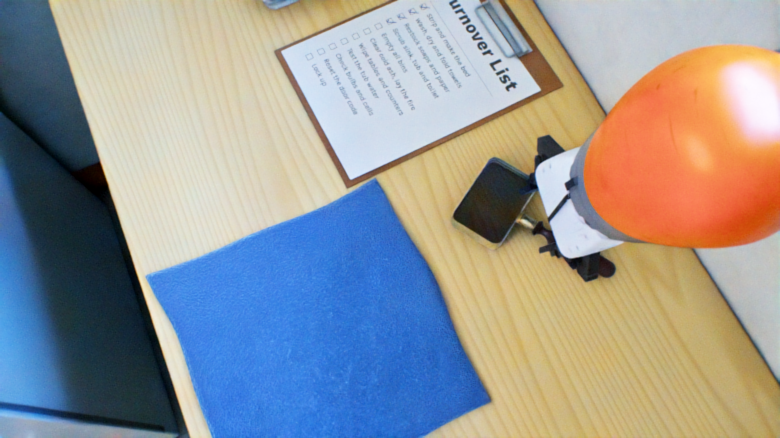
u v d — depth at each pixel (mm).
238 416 716
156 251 788
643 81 397
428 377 728
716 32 603
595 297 759
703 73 358
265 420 715
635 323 748
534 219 793
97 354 1267
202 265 775
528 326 749
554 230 653
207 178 819
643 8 690
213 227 797
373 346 741
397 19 890
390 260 774
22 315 1030
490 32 877
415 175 816
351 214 794
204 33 893
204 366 735
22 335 1003
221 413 717
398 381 727
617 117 405
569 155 581
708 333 742
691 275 766
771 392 719
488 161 802
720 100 349
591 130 832
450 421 711
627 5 714
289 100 855
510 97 845
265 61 876
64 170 1541
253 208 805
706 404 716
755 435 705
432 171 817
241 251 780
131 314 1585
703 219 365
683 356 734
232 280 770
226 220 800
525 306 757
